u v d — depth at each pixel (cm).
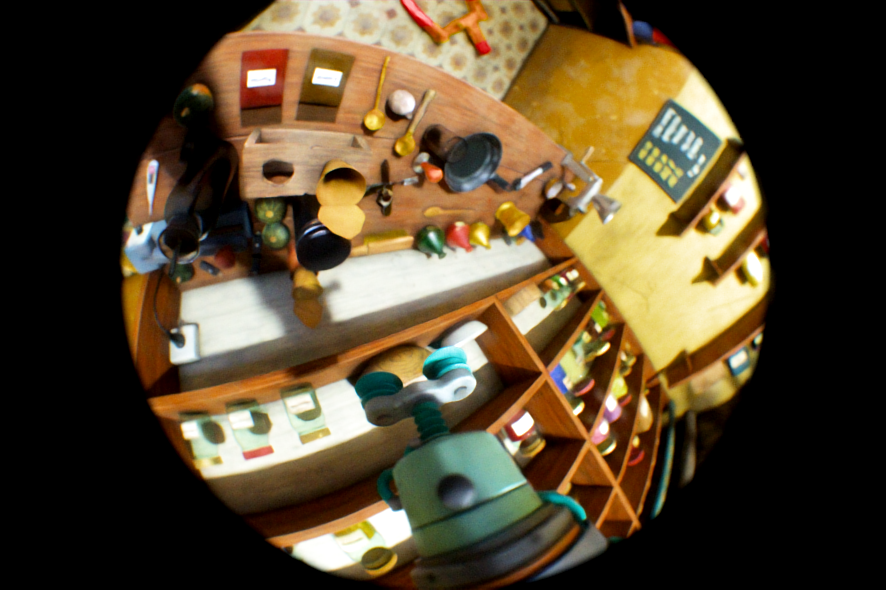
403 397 10.1
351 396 39.0
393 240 60.6
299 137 27.1
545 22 65.3
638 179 72.2
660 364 71.9
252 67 12.0
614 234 90.3
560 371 50.8
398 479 5.4
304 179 27.1
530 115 109.0
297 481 21.0
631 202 78.7
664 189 61.4
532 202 99.4
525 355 48.9
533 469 36.6
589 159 90.5
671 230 63.9
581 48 62.5
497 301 55.1
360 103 29.2
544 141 63.5
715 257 45.0
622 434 43.5
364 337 49.8
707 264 49.3
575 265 110.6
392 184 49.5
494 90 111.4
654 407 58.3
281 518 11.0
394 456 33.5
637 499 22.1
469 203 74.2
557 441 42.2
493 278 87.5
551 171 83.4
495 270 91.8
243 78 12.4
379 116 32.9
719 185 33.5
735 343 28.9
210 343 27.8
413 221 66.7
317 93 22.3
